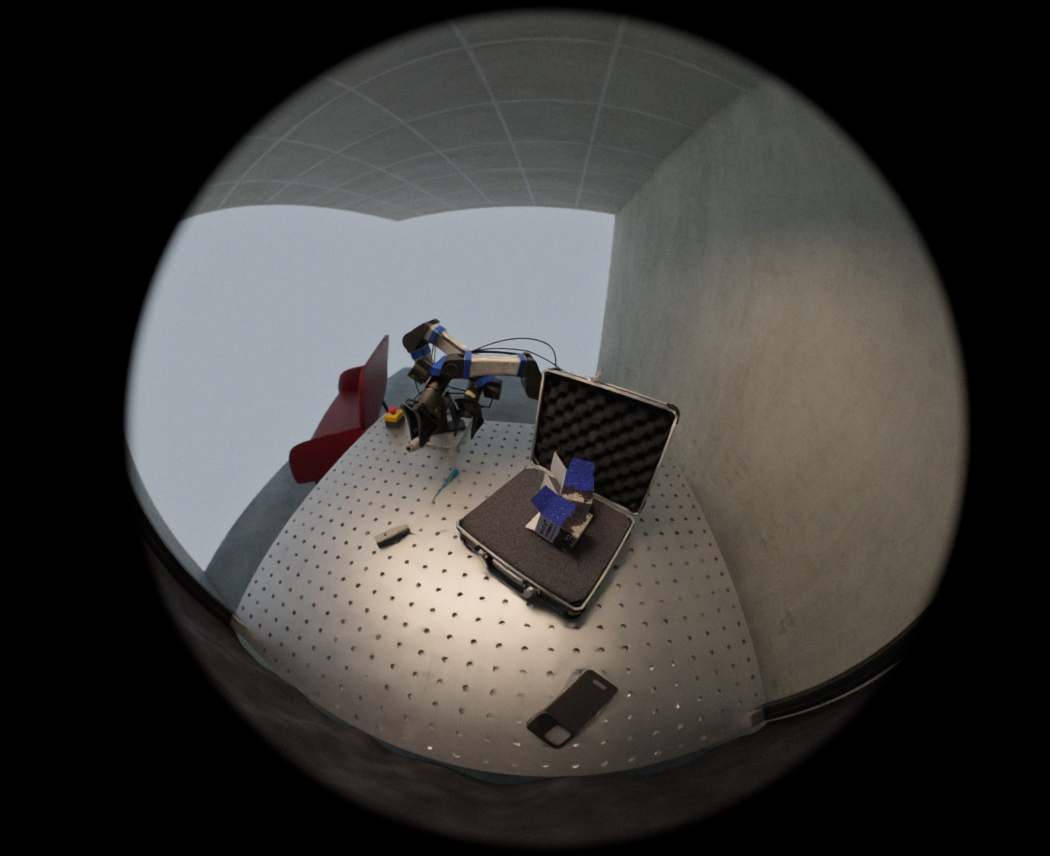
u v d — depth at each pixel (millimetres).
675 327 1378
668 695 274
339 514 577
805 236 340
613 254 3056
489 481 783
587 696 287
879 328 189
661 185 1263
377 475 741
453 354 703
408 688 261
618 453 604
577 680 317
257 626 195
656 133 770
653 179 1374
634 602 471
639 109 562
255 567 825
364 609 377
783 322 546
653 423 538
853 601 179
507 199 2529
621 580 522
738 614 402
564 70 314
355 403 1830
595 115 711
